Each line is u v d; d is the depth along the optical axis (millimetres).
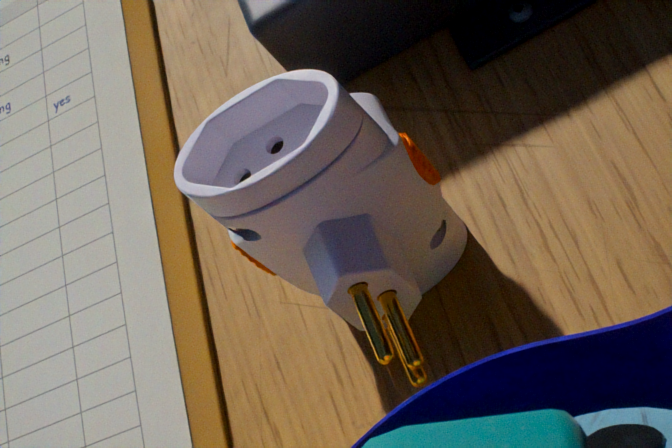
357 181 245
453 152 308
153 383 318
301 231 250
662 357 145
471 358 283
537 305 281
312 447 293
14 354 345
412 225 267
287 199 238
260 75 349
